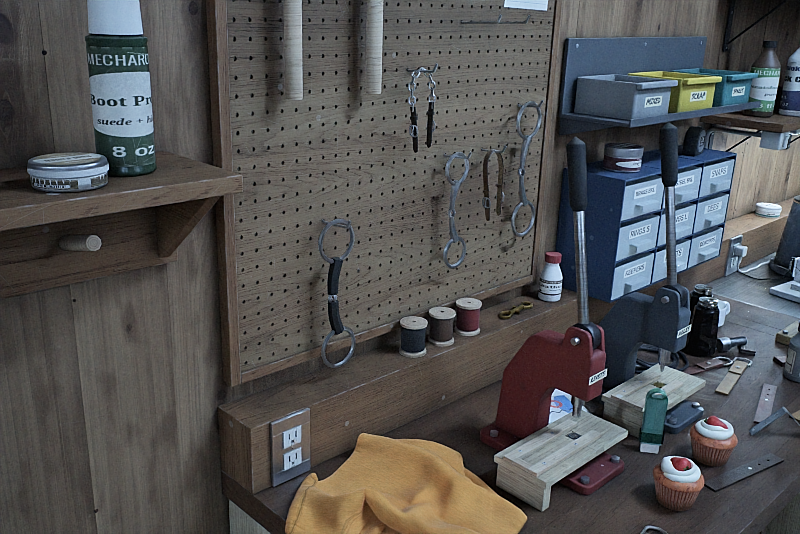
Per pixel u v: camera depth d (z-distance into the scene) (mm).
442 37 1340
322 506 1142
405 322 1417
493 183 1538
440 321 1456
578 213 1190
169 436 1184
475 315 1512
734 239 2243
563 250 1772
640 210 1701
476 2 1376
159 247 1061
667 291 1405
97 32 849
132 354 1104
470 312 1506
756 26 2221
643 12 1796
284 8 1079
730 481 1274
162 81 1033
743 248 2237
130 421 1130
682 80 1688
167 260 1081
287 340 1270
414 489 1212
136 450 1149
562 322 1711
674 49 1910
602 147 1821
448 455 1272
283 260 1250
